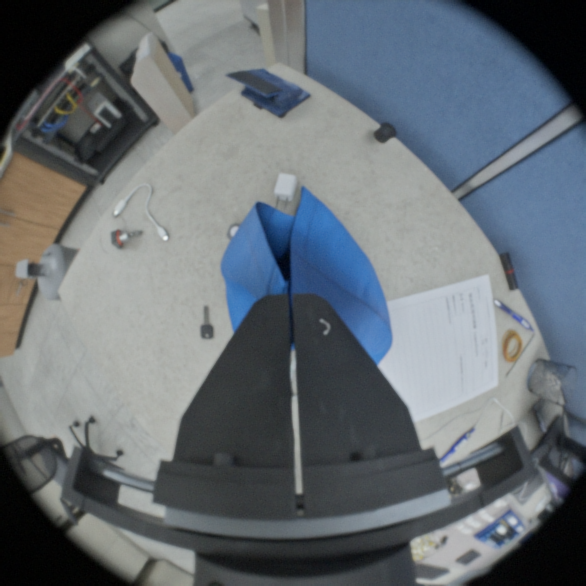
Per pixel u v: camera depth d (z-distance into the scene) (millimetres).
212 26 1103
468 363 313
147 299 331
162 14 1138
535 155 154
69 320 1112
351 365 73
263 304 97
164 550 1090
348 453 51
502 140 183
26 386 1143
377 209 321
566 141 101
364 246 321
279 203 325
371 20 160
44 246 969
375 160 321
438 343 316
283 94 278
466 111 195
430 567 293
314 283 181
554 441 288
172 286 330
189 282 329
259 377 70
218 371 71
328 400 64
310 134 324
